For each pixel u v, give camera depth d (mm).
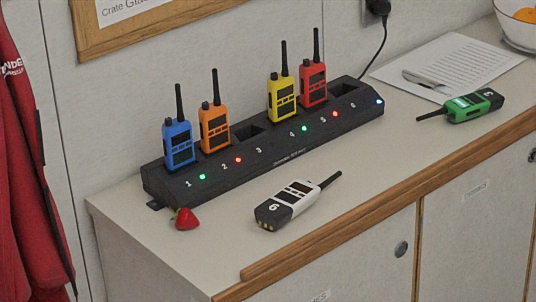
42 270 1529
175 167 1676
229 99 1859
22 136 1453
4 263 1467
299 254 1553
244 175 1720
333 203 1667
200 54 1769
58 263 1551
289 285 1584
